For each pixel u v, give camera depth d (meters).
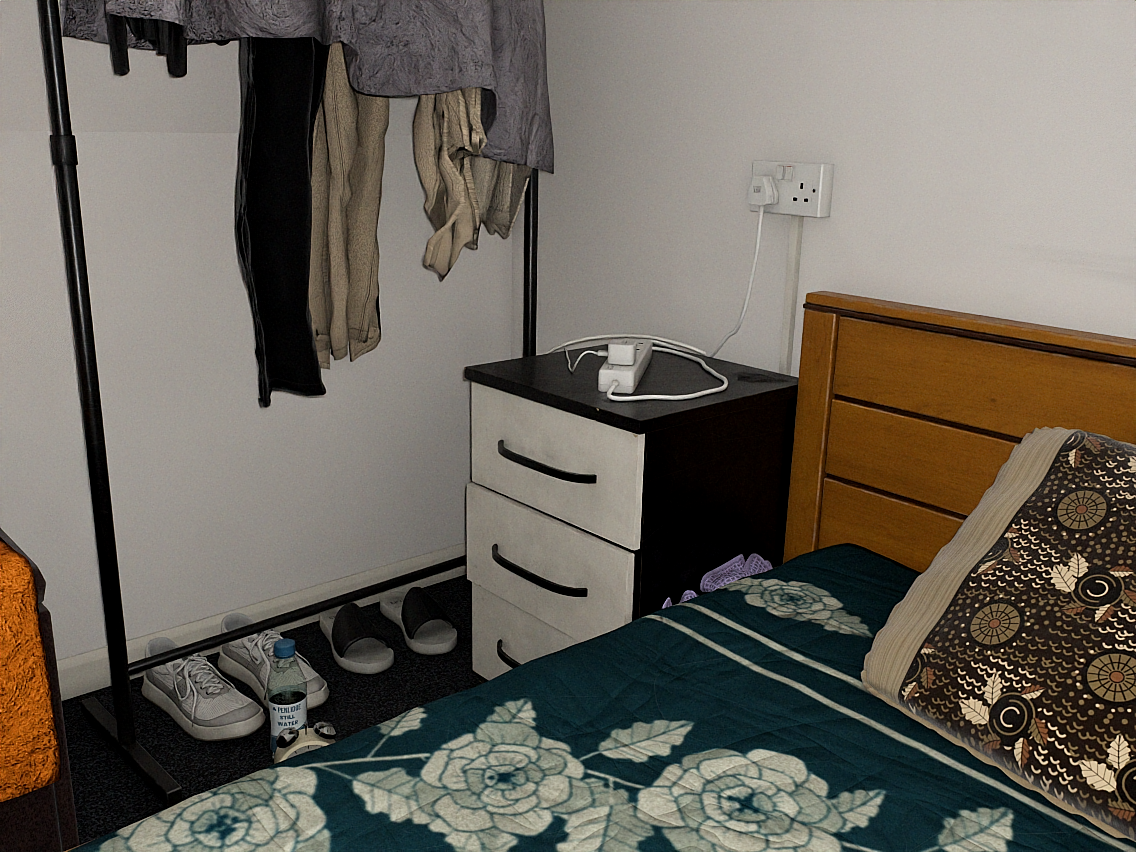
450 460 2.424
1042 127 1.476
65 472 1.862
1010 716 1.092
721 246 1.943
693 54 1.916
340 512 2.259
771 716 1.200
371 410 2.252
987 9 1.505
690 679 1.277
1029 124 1.488
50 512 1.860
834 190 1.744
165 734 1.840
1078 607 1.116
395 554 2.381
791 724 1.184
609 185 2.134
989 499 1.287
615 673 1.281
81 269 1.533
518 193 2.010
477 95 1.659
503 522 1.836
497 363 1.882
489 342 2.421
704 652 1.342
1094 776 1.018
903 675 1.210
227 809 1.014
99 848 0.962
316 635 2.202
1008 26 1.487
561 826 1.007
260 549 2.152
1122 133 1.400
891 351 1.645
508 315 2.440
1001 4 1.489
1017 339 1.481
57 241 1.768
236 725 1.806
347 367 2.190
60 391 1.825
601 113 2.117
